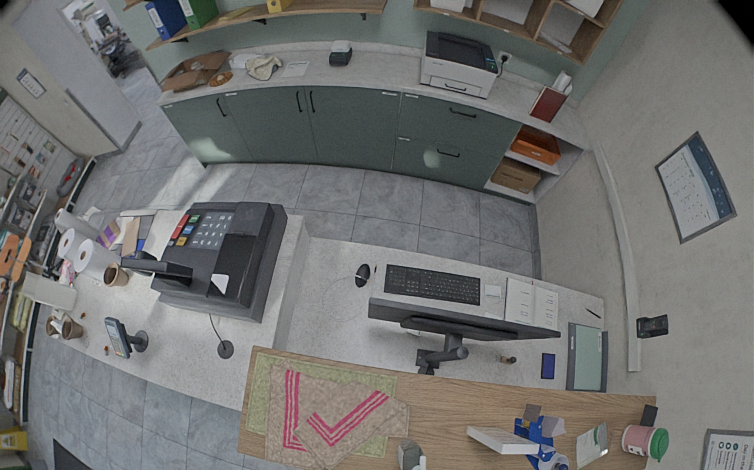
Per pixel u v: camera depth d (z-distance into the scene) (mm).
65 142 1733
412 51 1232
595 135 1107
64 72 875
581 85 1042
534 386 1062
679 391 588
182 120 1474
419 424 696
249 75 1238
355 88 1256
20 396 1529
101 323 921
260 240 814
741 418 268
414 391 712
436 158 1749
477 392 711
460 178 1902
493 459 675
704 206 459
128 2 470
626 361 933
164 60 1186
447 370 1077
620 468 648
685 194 550
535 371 1074
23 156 1199
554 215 1687
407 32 1103
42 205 1773
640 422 676
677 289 653
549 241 1759
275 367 703
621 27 487
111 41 1844
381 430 686
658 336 750
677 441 533
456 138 1513
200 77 1183
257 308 863
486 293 1134
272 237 878
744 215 271
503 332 678
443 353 819
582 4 452
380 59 1256
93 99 1429
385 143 1697
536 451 482
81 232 892
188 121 1494
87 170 2151
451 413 701
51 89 903
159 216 1015
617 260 1050
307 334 1101
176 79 1122
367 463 677
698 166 439
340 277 1144
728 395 347
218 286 762
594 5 412
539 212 1909
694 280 558
